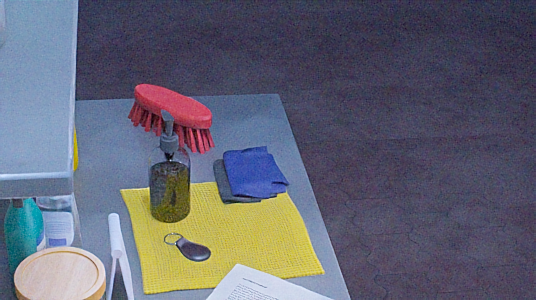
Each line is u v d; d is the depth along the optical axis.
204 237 1.558
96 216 1.596
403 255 2.986
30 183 0.728
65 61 0.888
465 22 4.543
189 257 1.507
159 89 1.833
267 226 1.593
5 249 1.506
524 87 4.001
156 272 1.475
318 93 3.858
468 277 2.906
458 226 3.130
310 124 3.645
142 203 1.630
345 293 1.460
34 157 0.746
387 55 4.187
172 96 1.812
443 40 4.353
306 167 3.389
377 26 4.443
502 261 2.980
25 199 1.329
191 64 4.020
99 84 3.834
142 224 1.578
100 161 1.739
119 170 1.717
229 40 4.234
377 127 3.652
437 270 2.929
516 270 2.944
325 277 1.491
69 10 0.987
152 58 4.050
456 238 3.074
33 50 0.905
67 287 1.299
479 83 4.009
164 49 4.128
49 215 1.421
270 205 1.643
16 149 0.755
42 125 0.788
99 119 1.865
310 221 1.615
